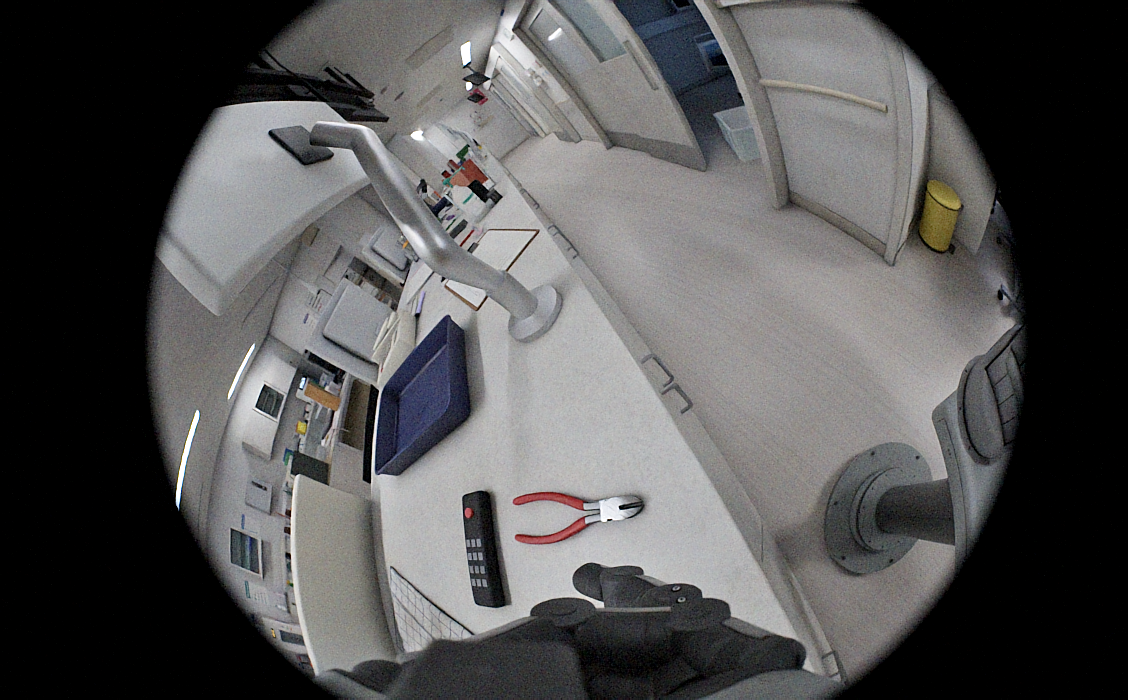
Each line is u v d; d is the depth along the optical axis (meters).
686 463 0.228
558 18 1.305
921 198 0.681
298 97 0.376
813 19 0.275
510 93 5.117
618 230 2.265
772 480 0.914
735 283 1.447
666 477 0.232
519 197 0.832
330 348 0.760
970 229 0.402
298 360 4.208
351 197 3.654
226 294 0.066
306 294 3.729
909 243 0.830
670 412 0.275
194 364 0.755
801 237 1.309
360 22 0.461
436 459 0.424
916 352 0.691
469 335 0.548
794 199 1.387
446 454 0.415
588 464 0.280
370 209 4.083
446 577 0.289
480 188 1.020
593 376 0.332
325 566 0.278
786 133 1.025
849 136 0.662
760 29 0.530
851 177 0.834
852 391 0.859
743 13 0.498
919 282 0.751
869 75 0.305
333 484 1.267
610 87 1.971
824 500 0.739
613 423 0.289
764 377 1.141
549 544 0.252
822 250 1.198
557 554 0.241
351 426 1.982
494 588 0.234
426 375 0.578
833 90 0.508
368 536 0.437
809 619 0.293
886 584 0.338
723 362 1.292
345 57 0.693
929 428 0.533
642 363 0.576
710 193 1.895
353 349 0.839
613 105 2.349
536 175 4.439
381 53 1.013
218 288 0.058
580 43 1.541
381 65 1.202
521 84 3.559
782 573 0.375
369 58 0.948
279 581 1.236
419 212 0.200
